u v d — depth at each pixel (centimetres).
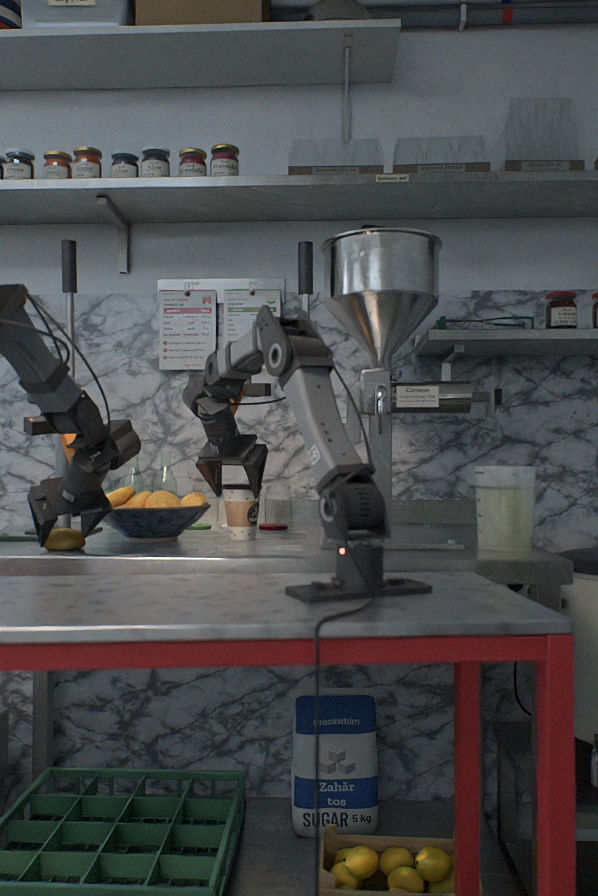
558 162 165.4
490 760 185.4
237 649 77.8
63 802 166.1
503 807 177.4
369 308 148.6
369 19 171.1
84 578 108.4
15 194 171.4
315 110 190.5
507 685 185.5
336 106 190.3
